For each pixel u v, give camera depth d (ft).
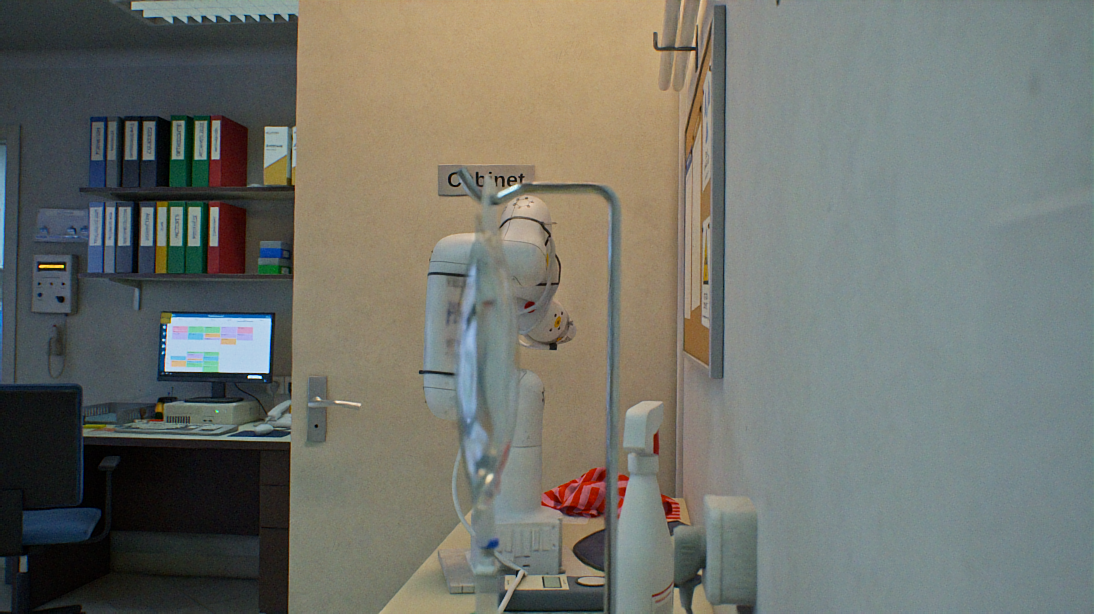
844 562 1.487
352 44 7.260
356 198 7.236
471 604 4.007
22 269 14.966
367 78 7.248
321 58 7.273
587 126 7.142
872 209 1.333
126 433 12.521
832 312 1.603
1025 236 0.638
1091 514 0.540
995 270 0.692
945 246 1.012
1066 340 0.575
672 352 7.073
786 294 2.109
